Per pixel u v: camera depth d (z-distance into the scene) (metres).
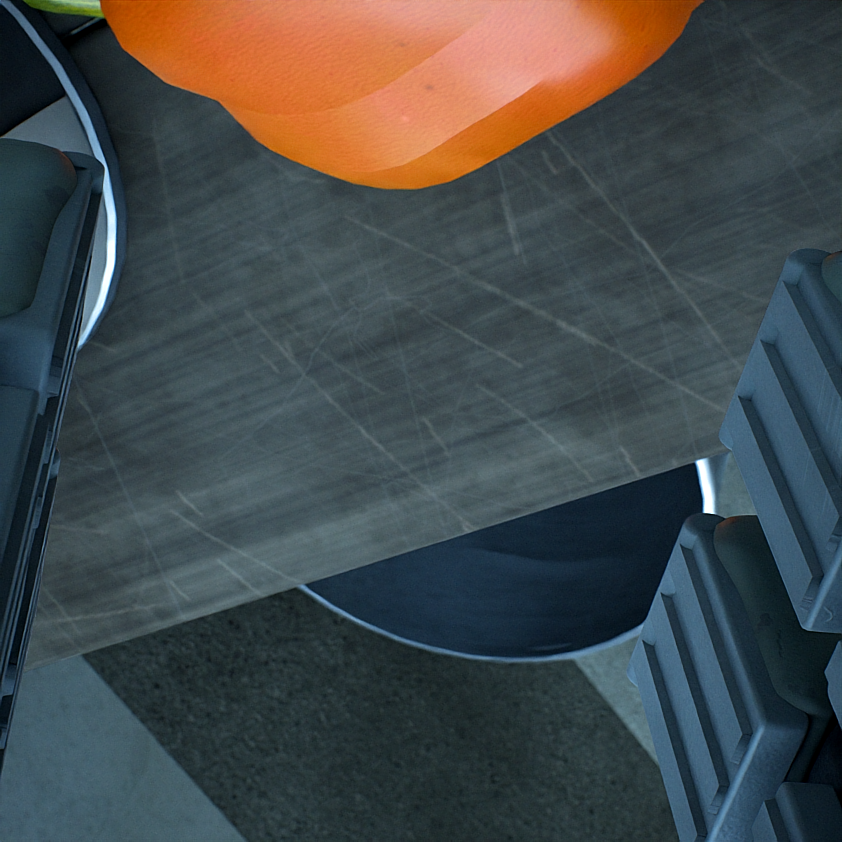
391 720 1.348
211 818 1.203
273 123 0.297
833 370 0.145
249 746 1.246
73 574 0.464
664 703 0.170
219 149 0.383
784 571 0.147
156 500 0.442
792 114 0.338
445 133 0.287
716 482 1.129
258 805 1.234
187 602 0.456
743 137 0.343
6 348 0.127
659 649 0.175
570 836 1.441
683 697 0.165
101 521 0.451
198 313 0.408
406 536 0.421
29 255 0.134
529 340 0.383
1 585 0.108
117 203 0.395
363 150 0.294
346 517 0.424
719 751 0.157
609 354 0.378
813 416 0.148
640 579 1.198
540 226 0.368
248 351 0.409
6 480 0.113
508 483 0.404
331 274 0.390
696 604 0.165
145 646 1.214
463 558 1.276
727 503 1.387
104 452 0.439
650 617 0.176
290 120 0.295
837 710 0.137
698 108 0.343
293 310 0.399
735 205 0.351
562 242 0.368
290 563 0.438
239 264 0.397
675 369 0.375
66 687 1.159
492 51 0.275
